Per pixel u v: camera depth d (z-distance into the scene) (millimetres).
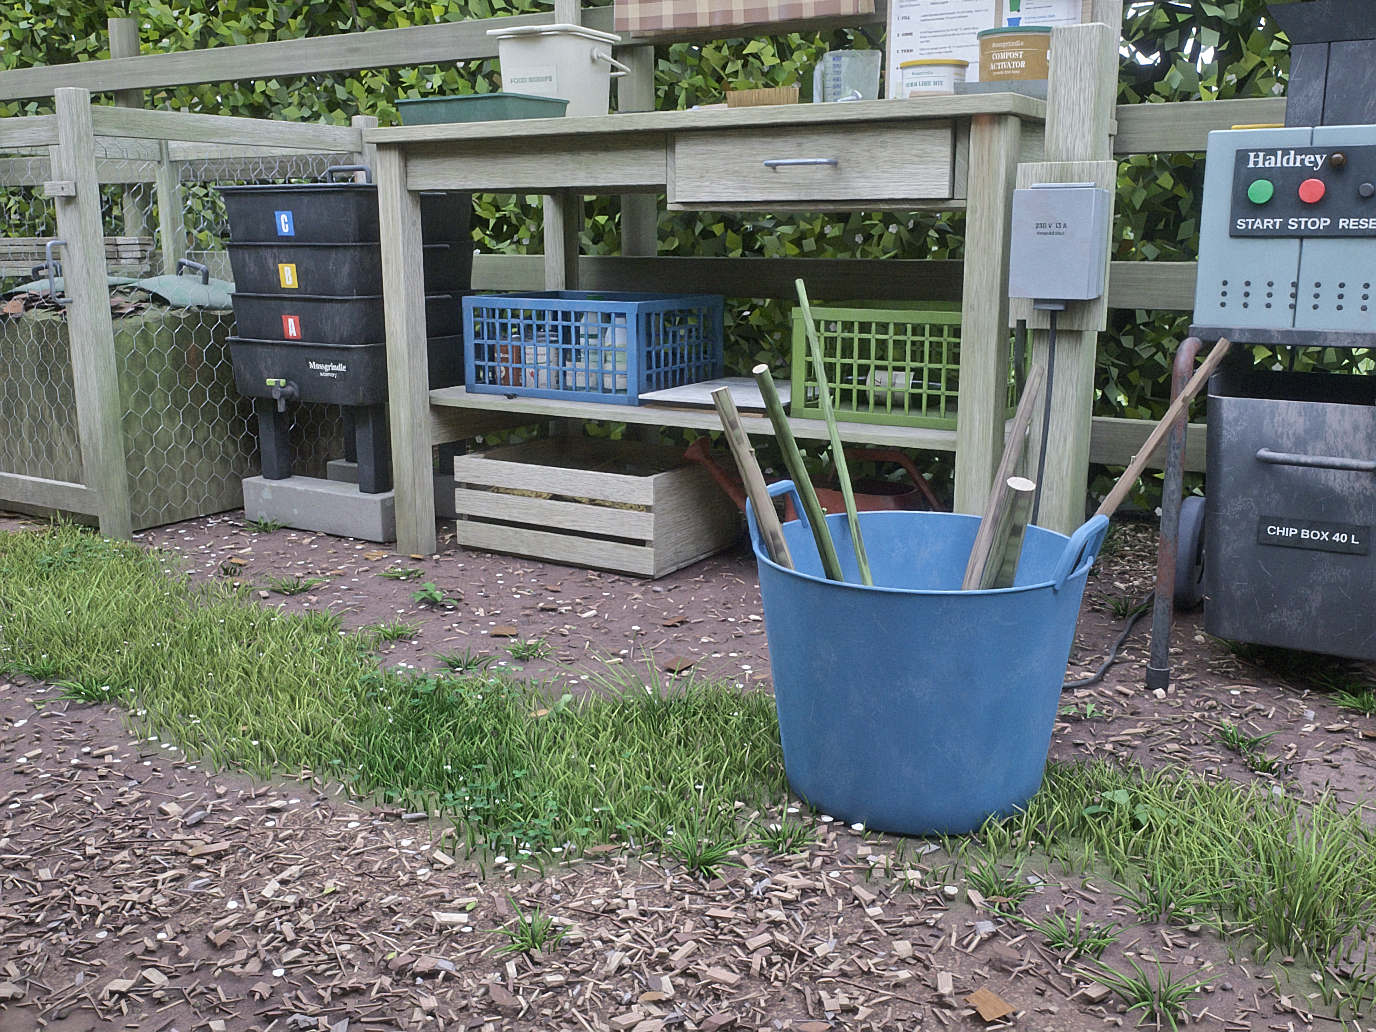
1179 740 1744
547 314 2593
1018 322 1923
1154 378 3065
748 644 2149
